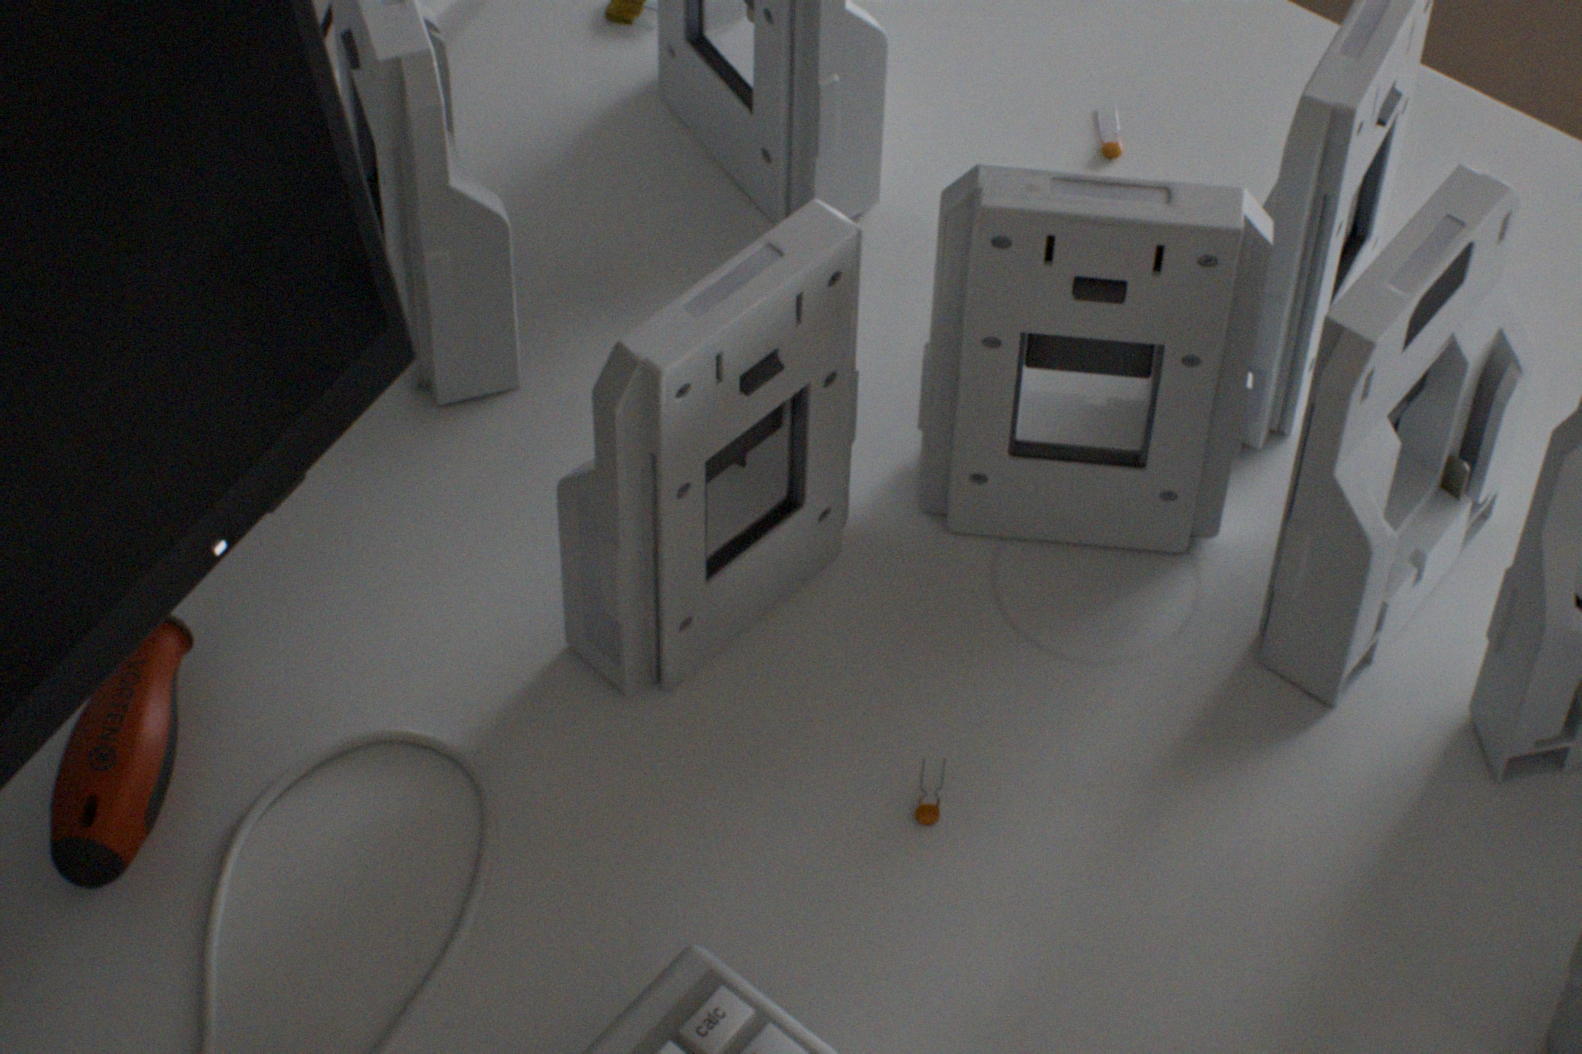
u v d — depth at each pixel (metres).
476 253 0.910
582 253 0.992
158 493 0.778
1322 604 0.876
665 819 0.879
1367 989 0.855
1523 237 1.006
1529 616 0.846
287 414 0.808
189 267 0.761
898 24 1.051
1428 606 0.926
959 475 0.915
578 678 0.904
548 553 0.928
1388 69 0.877
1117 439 0.912
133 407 0.761
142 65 0.725
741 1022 0.813
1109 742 0.897
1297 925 0.865
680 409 0.816
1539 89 1.835
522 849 0.872
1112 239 0.837
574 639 0.902
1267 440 0.958
